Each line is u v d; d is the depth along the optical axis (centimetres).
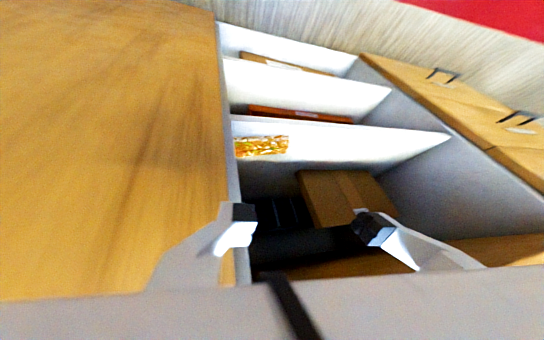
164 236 9.4
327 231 77.5
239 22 53.4
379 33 63.0
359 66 59.9
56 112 12.8
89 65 17.4
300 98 46.6
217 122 16.6
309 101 48.1
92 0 29.0
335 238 76.3
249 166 34.6
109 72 17.5
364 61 61.4
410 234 8.1
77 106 13.7
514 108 125.6
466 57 78.5
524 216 28.7
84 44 19.7
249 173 37.6
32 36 18.2
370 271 21.1
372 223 8.9
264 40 51.3
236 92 41.7
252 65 36.3
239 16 52.1
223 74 27.8
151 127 14.2
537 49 80.7
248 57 50.3
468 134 35.4
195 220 10.3
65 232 8.5
